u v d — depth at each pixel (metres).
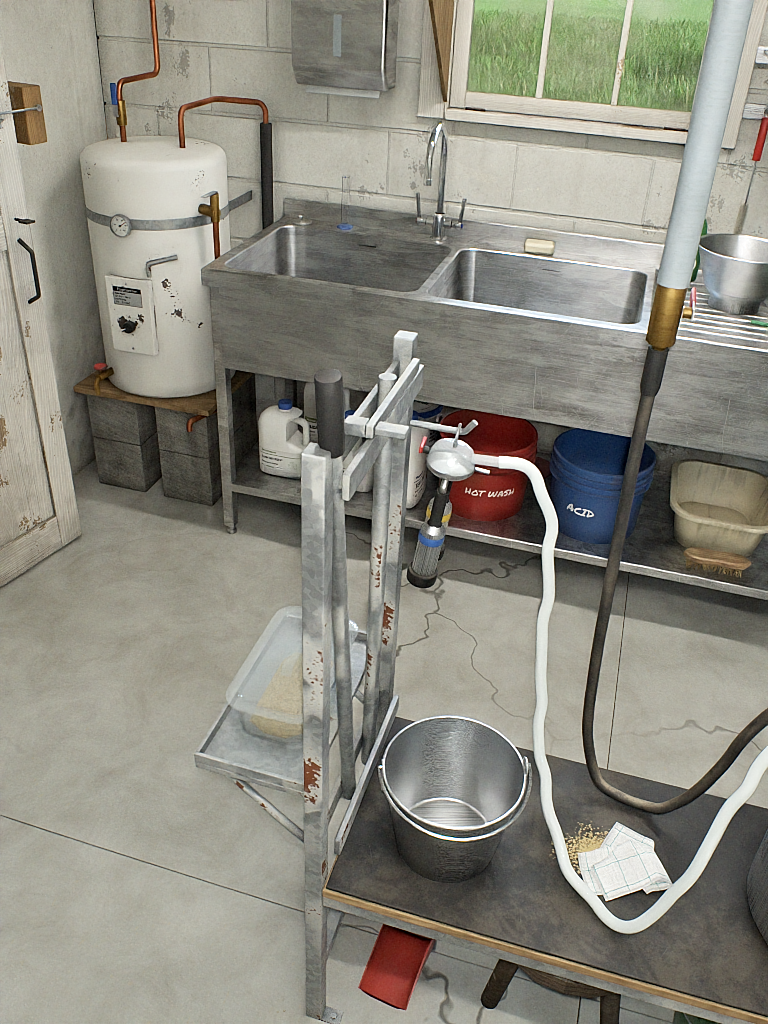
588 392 2.292
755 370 2.137
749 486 2.766
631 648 2.532
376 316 2.356
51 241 2.795
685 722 2.294
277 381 3.275
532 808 1.531
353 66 2.501
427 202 2.776
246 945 1.731
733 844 1.482
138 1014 1.606
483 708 2.307
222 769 1.331
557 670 2.442
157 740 2.166
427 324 2.325
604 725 2.274
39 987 1.638
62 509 2.749
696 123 0.999
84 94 2.802
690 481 2.817
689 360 2.172
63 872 1.846
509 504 2.684
